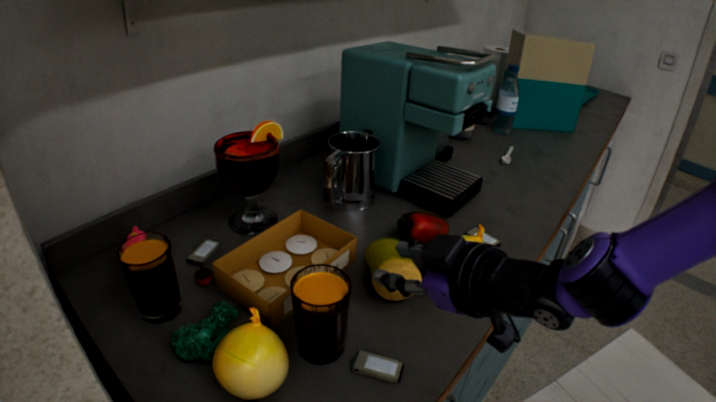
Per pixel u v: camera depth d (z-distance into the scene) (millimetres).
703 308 1808
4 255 186
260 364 431
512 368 1545
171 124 757
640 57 1748
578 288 247
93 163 659
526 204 890
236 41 800
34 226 606
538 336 1688
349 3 1008
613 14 1755
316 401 472
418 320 593
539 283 307
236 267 651
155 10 645
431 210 852
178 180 815
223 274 593
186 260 671
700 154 2776
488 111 834
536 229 807
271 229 692
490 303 338
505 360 1379
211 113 820
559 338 1676
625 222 2089
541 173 1028
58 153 603
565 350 1618
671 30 1606
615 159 2014
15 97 519
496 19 1748
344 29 1031
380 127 837
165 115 740
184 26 700
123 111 671
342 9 997
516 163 1071
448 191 841
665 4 1580
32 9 492
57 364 230
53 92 563
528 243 765
